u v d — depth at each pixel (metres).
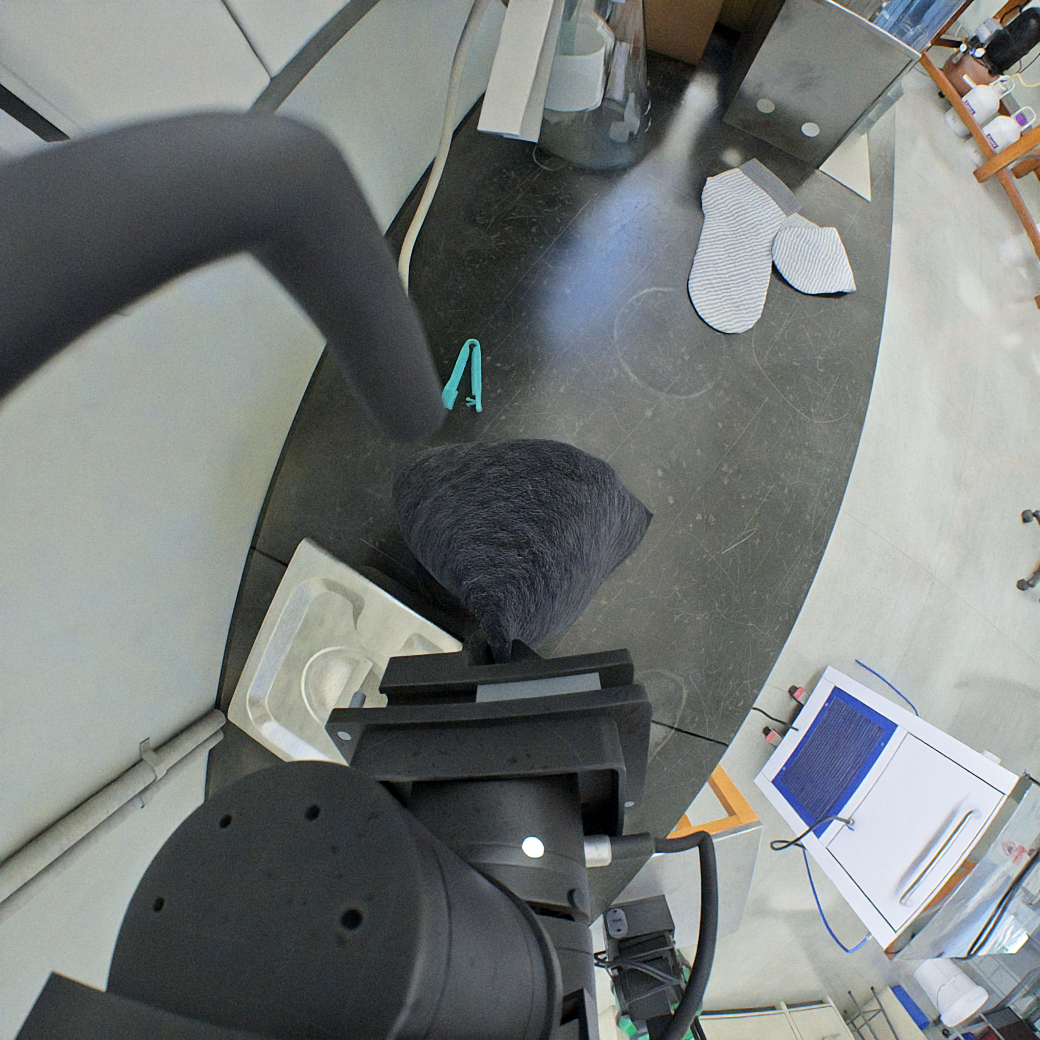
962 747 0.500
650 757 0.385
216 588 0.347
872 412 1.086
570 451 0.274
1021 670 1.131
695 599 0.371
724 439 0.359
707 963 0.071
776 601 0.369
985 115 0.735
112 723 0.231
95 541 0.188
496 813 0.098
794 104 0.254
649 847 0.112
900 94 0.914
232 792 0.056
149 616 0.259
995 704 1.149
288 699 0.295
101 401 0.160
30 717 0.147
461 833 0.093
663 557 0.369
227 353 0.247
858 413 0.350
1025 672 1.131
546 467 0.263
